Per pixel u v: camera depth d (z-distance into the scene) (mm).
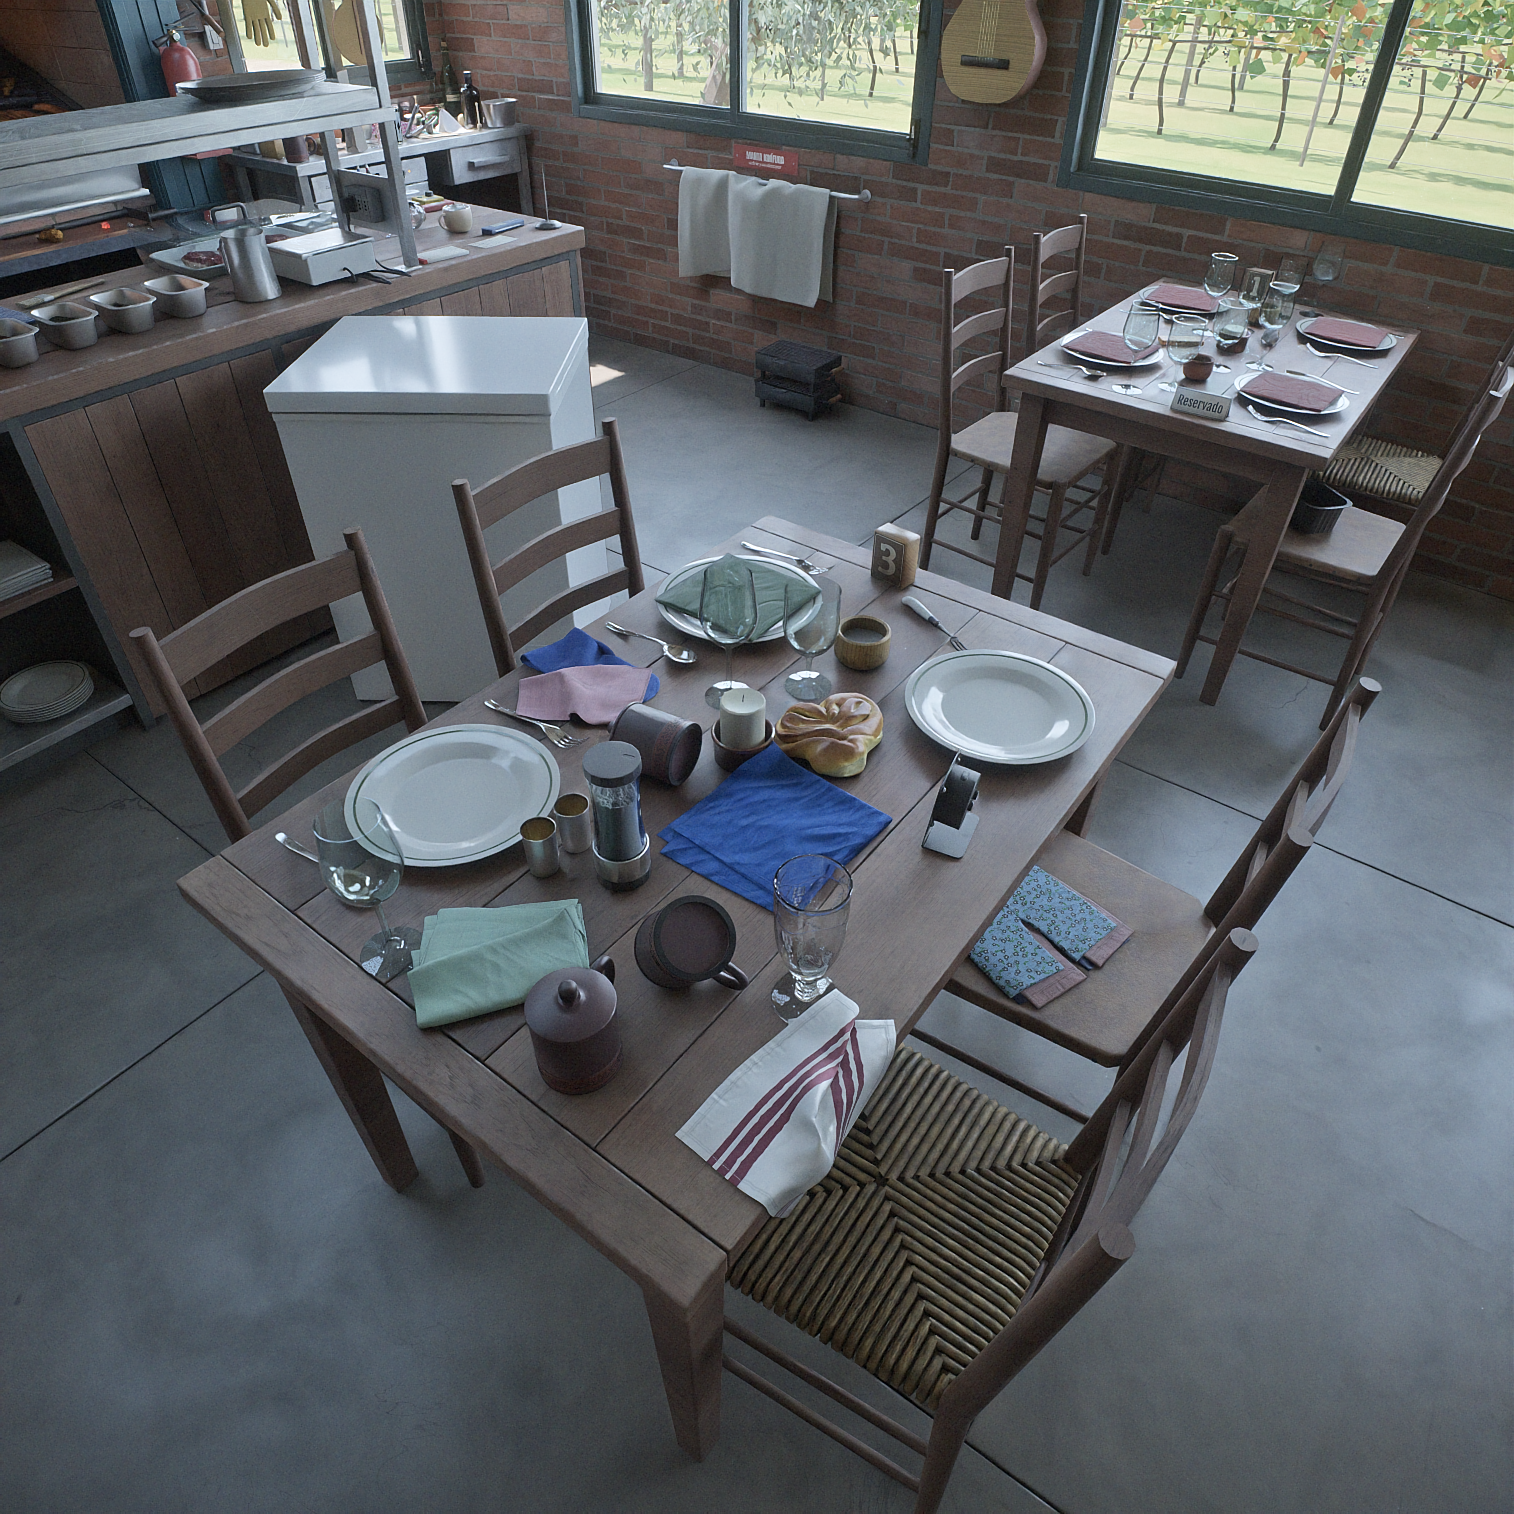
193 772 2473
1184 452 2446
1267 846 1437
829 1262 1161
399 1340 1499
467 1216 1648
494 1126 965
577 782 1343
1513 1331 1519
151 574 2441
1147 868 2276
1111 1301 1560
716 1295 1058
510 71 4489
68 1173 1682
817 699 1490
